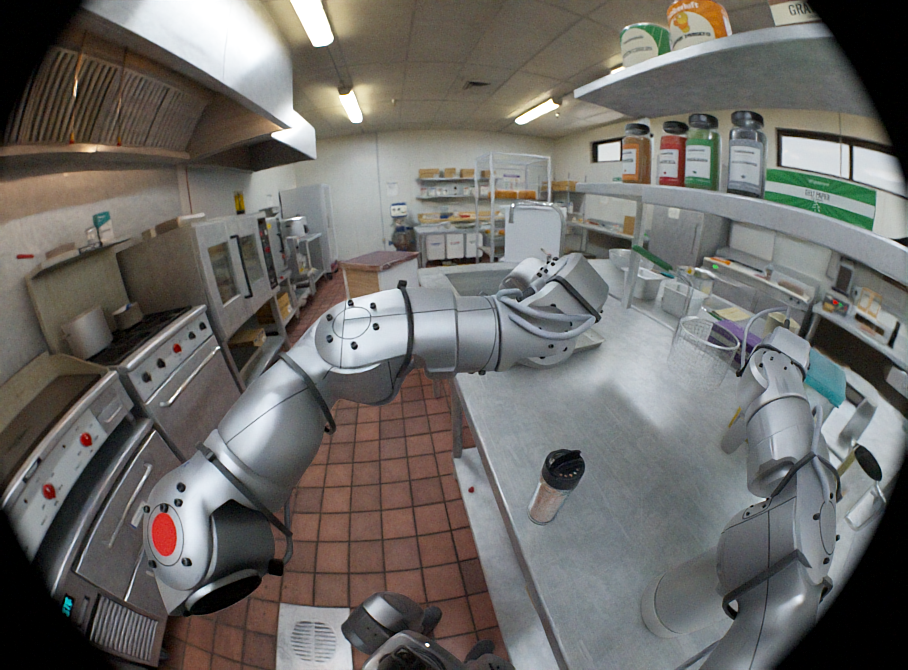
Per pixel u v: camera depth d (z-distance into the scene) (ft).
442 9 3.692
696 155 1.138
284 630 1.538
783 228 0.569
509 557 2.239
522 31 4.451
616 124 10.753
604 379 1.748
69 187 1.436
